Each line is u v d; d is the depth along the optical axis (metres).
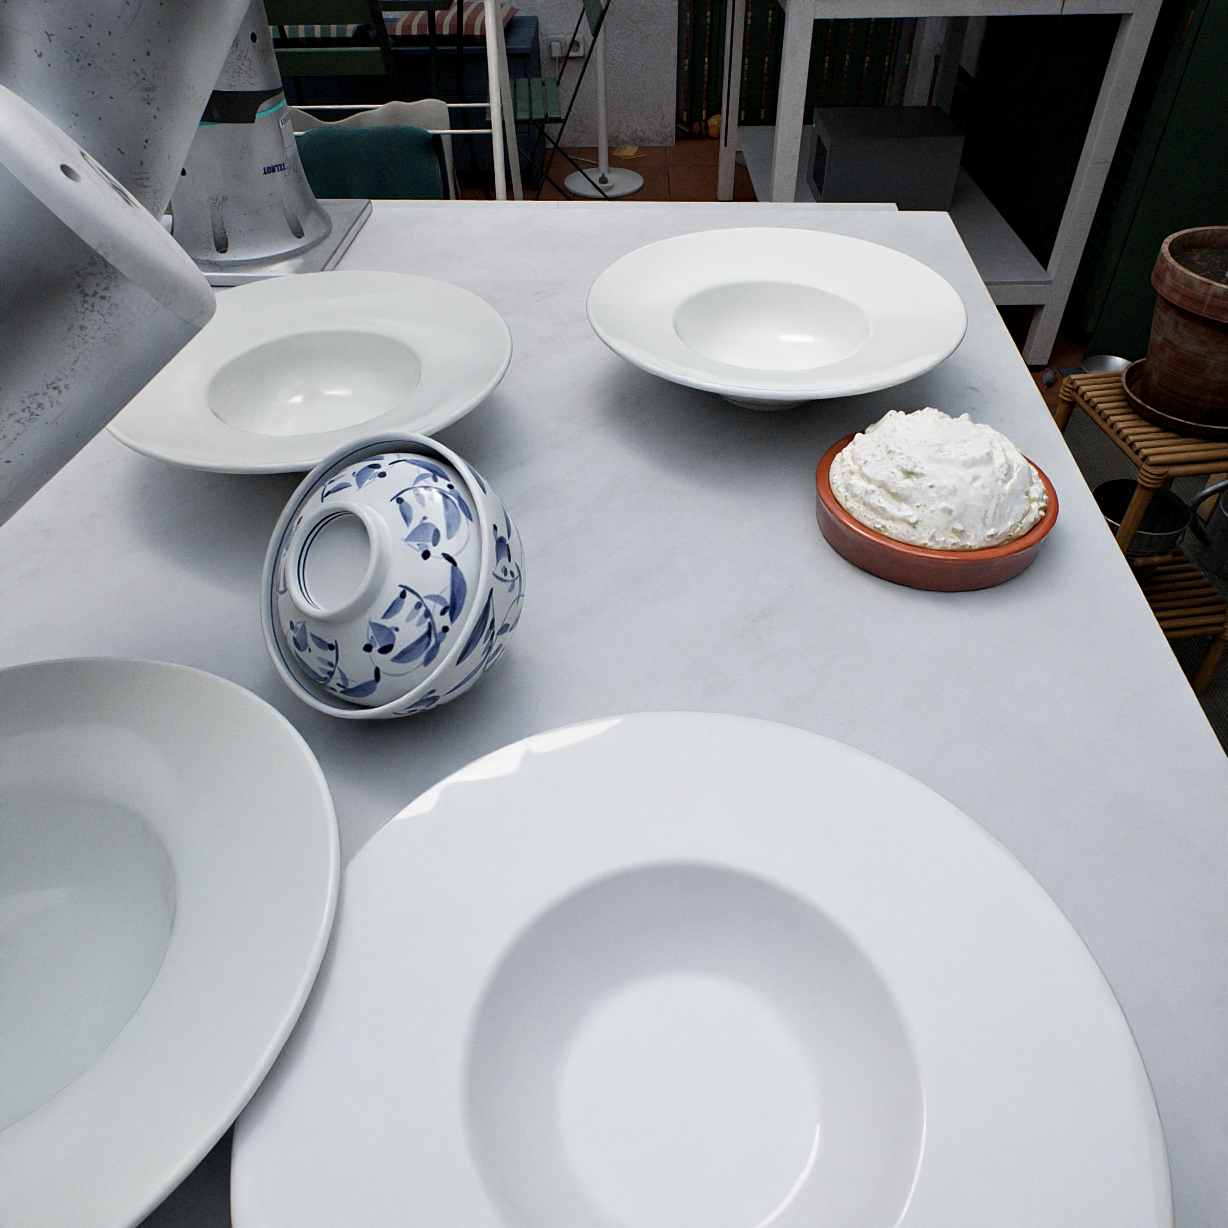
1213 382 1.241
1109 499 1.536
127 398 0.337
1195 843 0.448
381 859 0.380
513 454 0.696
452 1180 0.302
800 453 0.691
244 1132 0.305
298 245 0.934
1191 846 0.447
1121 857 0.443
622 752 0.419
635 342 0.690
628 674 0.533
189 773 0.415
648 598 0.579
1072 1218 0.288
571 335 0.830
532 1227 0.305
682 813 0.401
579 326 0.842
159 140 0.428
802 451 0.693
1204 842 0.448
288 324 0.732
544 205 1.064
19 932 0.412
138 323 0.310
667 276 0.778
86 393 0.316
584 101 3.578
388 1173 0.302
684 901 0.392
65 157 0.289
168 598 0.586
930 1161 0.304
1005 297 2.238
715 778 0.411
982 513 0.562
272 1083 0.317
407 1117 0.315
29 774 0.419
